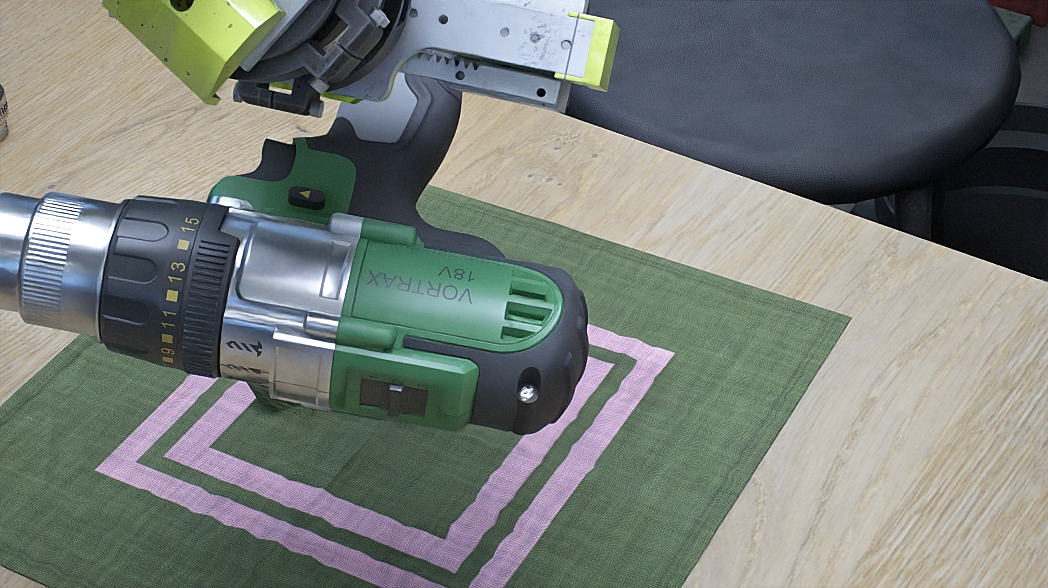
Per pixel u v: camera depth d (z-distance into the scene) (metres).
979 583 0.762
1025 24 2.529
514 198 0.962
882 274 0.914
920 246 0.931
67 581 0.763
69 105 1.028
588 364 0.863
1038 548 0.777
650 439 0.826
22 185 0.972
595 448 0.821
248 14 0.515
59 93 1.037
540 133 1.006
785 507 0.795
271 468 0.812
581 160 0.987
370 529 0.785
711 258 0.924
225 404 0.843
